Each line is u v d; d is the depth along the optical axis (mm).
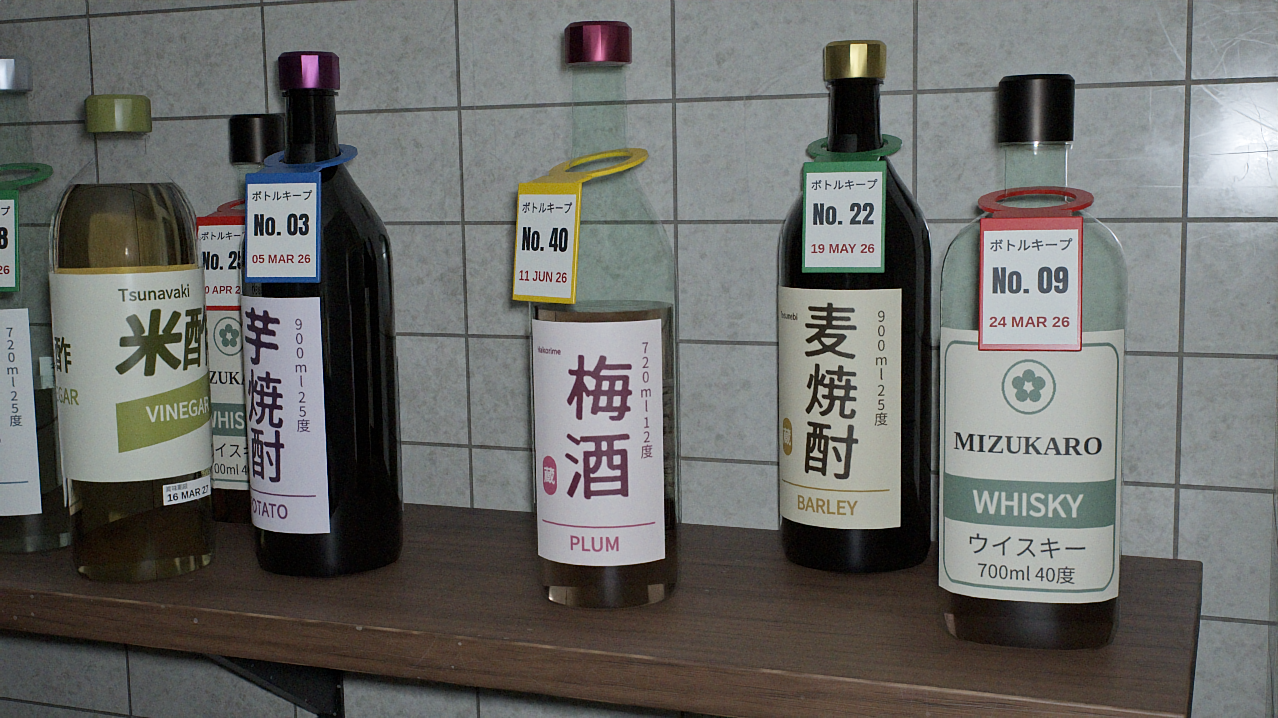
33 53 1114
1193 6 822
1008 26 859
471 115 989
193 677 1130
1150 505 862
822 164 803
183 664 1132
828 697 667
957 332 683
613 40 749
